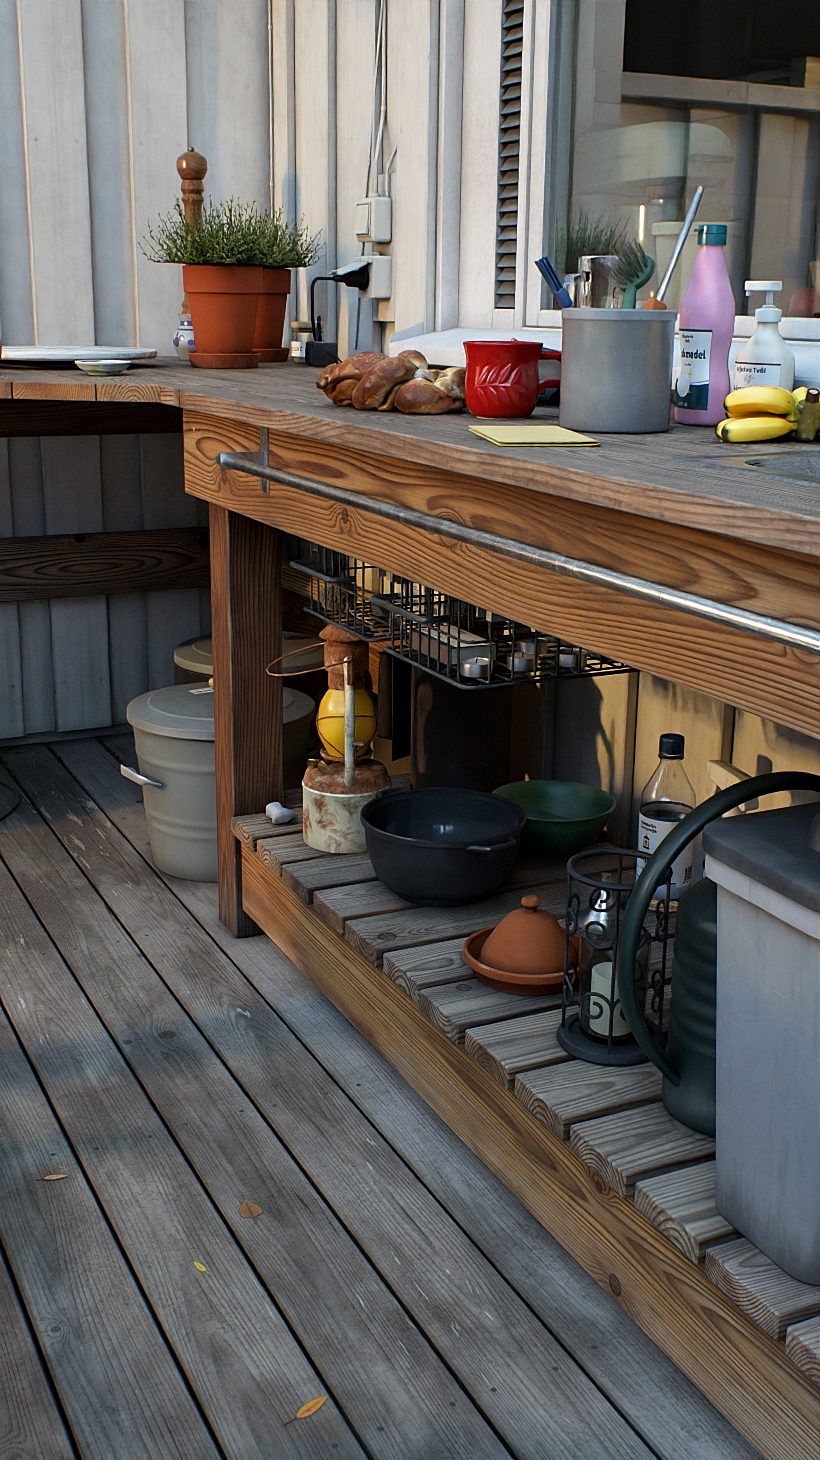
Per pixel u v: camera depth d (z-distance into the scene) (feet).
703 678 4.026
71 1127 6.404
